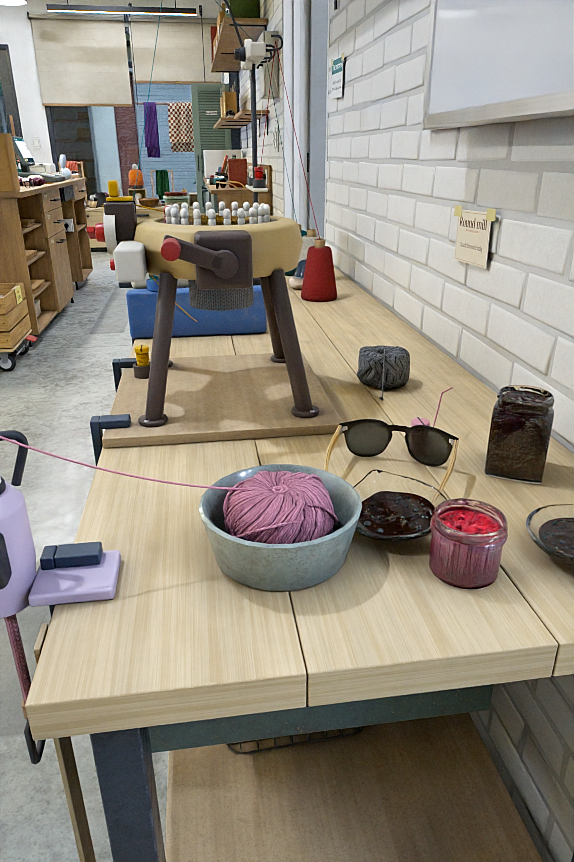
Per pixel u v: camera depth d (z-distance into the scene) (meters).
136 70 7.393
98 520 0.648
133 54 7.121
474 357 1.079
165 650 0.478
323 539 0.516
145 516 0.655
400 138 1.381
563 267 0.800
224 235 0.744
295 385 0.858
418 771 1.001
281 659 0.469
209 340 1.274
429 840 0.900
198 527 0.635
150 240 0.804
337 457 0.781
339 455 0.786
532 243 0.869
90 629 0.499
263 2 3.553
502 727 1.059
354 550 0.598
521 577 0.559
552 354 0.840
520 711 0.994
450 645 0.482
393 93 1.413
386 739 1.056
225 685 0.450
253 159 1.637
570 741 0.850
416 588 0.545
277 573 0.525
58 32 7.136
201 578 0.559
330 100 2.032
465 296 1.097
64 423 2.757
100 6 6.786
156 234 0.797
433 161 1.210
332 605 0.525
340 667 0.462
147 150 7.547
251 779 0.989
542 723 0.924
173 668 0.461
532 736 0.960
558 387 0.830
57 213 4.457
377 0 1.489
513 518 0.650
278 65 3.126
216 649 0.479
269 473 0.587
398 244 1.450
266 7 3.414
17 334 3.426
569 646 0.486
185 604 0.527
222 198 3.642
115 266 0.772
